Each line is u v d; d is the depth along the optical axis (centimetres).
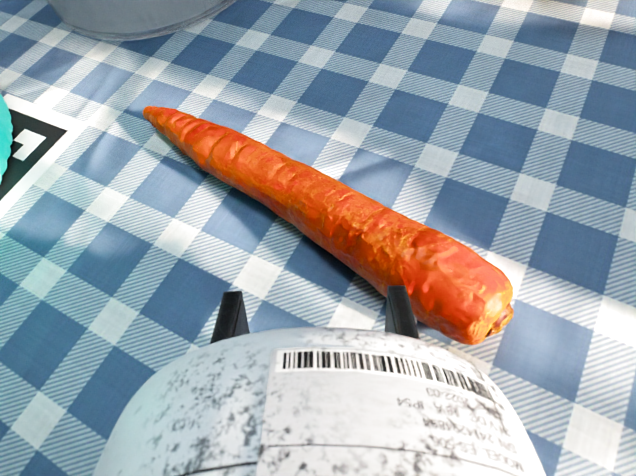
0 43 24.9
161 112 18.1
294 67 21.0
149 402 6.7
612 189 15.9
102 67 22.7
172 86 21.3
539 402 12.7
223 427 5.6
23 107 21.7
